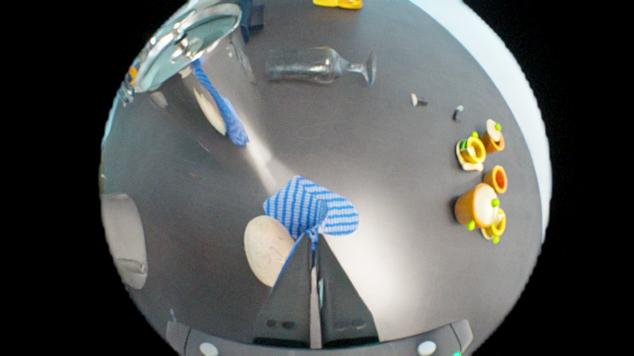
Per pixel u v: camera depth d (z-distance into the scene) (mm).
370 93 384
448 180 350
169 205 313
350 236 320
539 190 367
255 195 327
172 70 102
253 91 199
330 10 461
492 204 250
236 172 316
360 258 312
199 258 296
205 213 315
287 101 371
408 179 346
